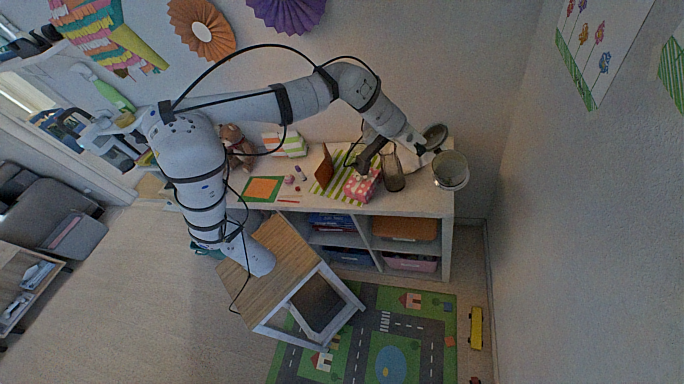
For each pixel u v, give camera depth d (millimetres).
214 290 1863
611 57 396
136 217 2607
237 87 1142
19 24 1115
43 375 1837
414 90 973
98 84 1223
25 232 2268
